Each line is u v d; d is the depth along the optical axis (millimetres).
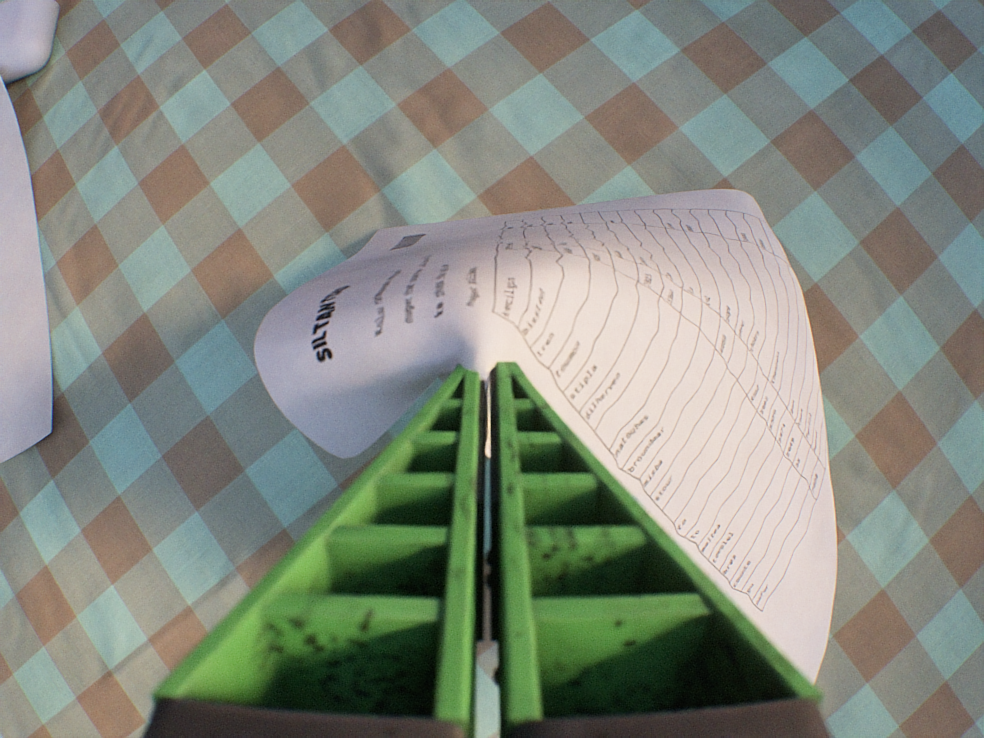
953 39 314
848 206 304
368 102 326
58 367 319
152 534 304
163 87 337
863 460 288
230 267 319
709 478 196
